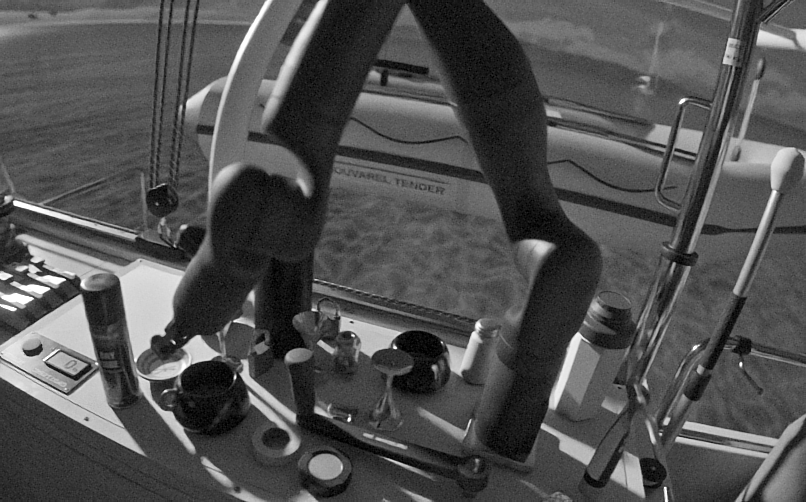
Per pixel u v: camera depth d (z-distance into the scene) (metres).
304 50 0.365
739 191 1.564
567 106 2.714
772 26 1.532
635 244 1.706
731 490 1.050
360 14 0.356
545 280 0.534
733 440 0.951
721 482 1.048
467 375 0.816
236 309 0.510
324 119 0.378
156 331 0.824
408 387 0.765
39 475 0.739
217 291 0.464
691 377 0.751
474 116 0.458
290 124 0.372
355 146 1.801
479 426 0.676
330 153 0.396
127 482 0.623
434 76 2.861
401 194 1.893
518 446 0.654
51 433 0.643
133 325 0.827
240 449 0.624
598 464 0.590
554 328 0.565
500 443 0.653
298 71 0.367
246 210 0.376
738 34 0.599
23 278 0.974
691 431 0.973
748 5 0.575
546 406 0.623
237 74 1.179
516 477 0.642
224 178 0.378
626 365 0.865
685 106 0.714
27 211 1.212
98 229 1.140
